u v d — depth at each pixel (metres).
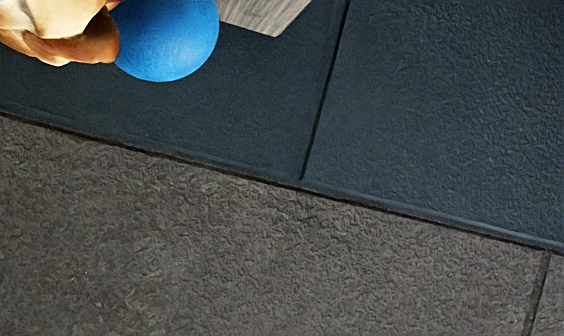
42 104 0.395
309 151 0.436
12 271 0.393
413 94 0.453
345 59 0.441
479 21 0.464
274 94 0.430
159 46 0.253
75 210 0.402
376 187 0.448
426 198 0.458
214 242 0.423
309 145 0.436
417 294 0.458
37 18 0.130
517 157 0.475
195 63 0.272
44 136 0.396
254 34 0.425
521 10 0.473
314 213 0.439
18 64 0.391
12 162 0.392
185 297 0.419
